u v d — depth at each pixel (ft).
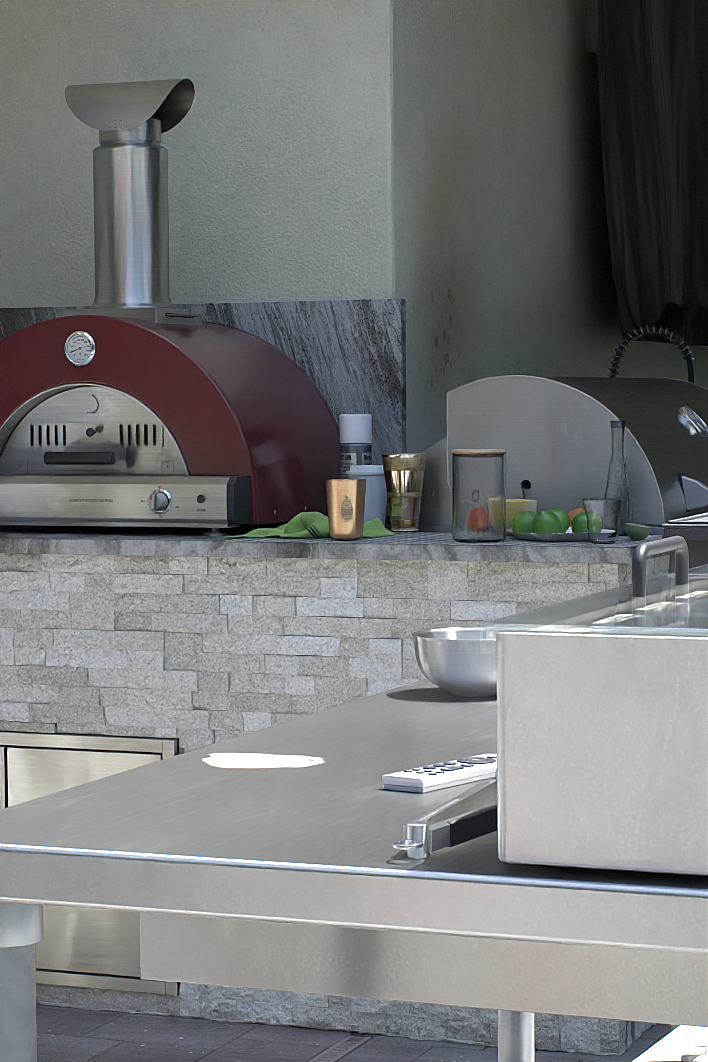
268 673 15.885
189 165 18.679
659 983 6.140
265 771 6.596
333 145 18.248
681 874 5.051
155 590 16.135
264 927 6.525
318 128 18.284
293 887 5.289
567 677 5.108
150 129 17.516
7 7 19.173
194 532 16.917
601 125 21.640
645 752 5.056
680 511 16.448
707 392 19.271
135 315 17.320
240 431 16.578
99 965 16.387
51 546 16.282
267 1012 15.993
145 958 6.658
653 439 16.493
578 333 22.407
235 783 6.395
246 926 6.544
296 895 5.287
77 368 16.994
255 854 5.395
